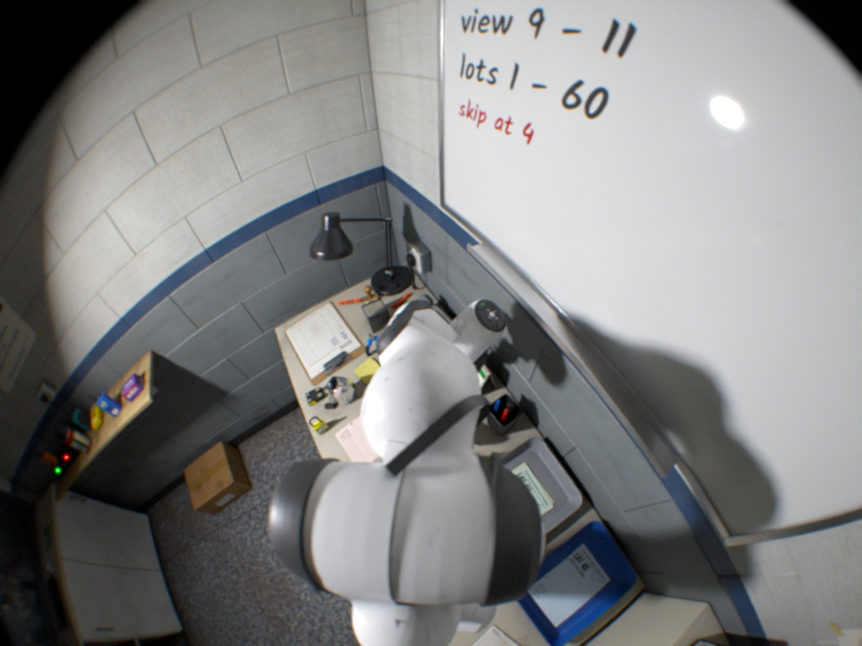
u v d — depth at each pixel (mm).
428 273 1113
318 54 435
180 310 829
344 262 1187
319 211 926
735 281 241
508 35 239
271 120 547
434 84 447
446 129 510
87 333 537
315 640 1230
